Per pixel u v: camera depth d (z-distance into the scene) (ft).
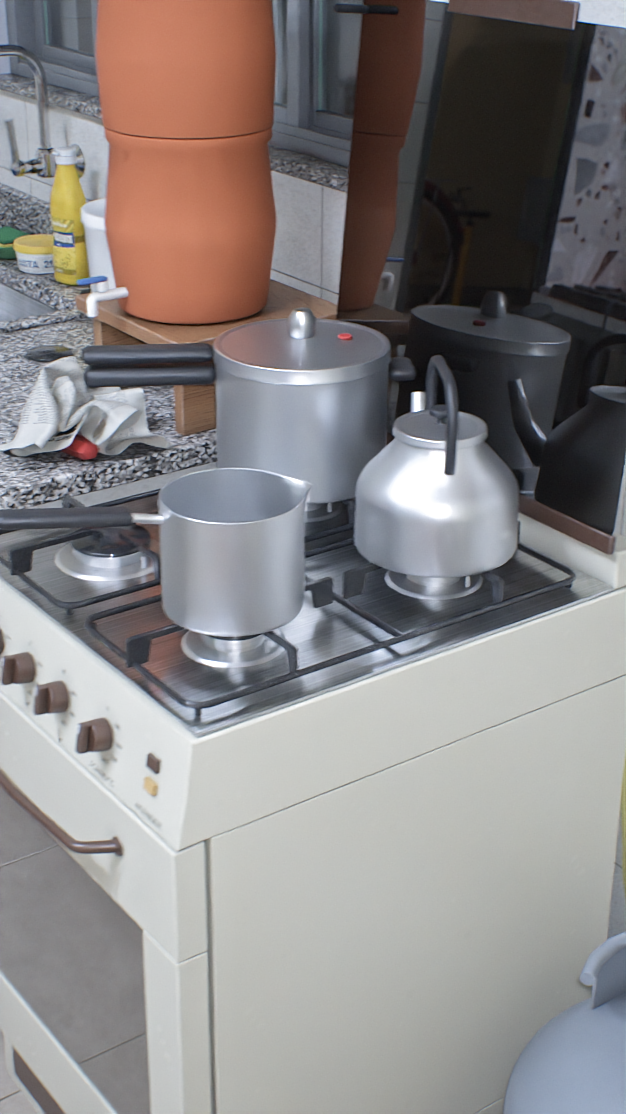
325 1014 5.538
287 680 4.992
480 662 5.377
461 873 5.712
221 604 4.979
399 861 5.488
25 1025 6.395
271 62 6.468
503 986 6.104
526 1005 6.238
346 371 5.815
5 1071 7.402
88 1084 5.966
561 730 5.766
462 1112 6.233
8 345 7.876
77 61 9.168
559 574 5.783
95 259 7.812
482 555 5.436
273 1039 5.421
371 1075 5.810
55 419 6.406
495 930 5.950
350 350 5.963
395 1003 5.747
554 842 5.977
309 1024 5.506
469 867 5.727
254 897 5.126
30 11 9.444
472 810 5.625
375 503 5.445
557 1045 5.631
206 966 5.120
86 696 5.240
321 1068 5.627
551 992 6.309
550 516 5.808
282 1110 5.580
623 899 6.698
